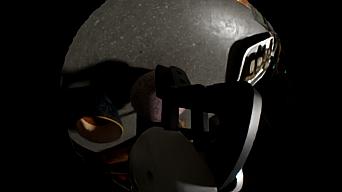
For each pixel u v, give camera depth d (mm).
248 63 209
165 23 93
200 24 110
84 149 1653
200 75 186
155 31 96
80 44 54
